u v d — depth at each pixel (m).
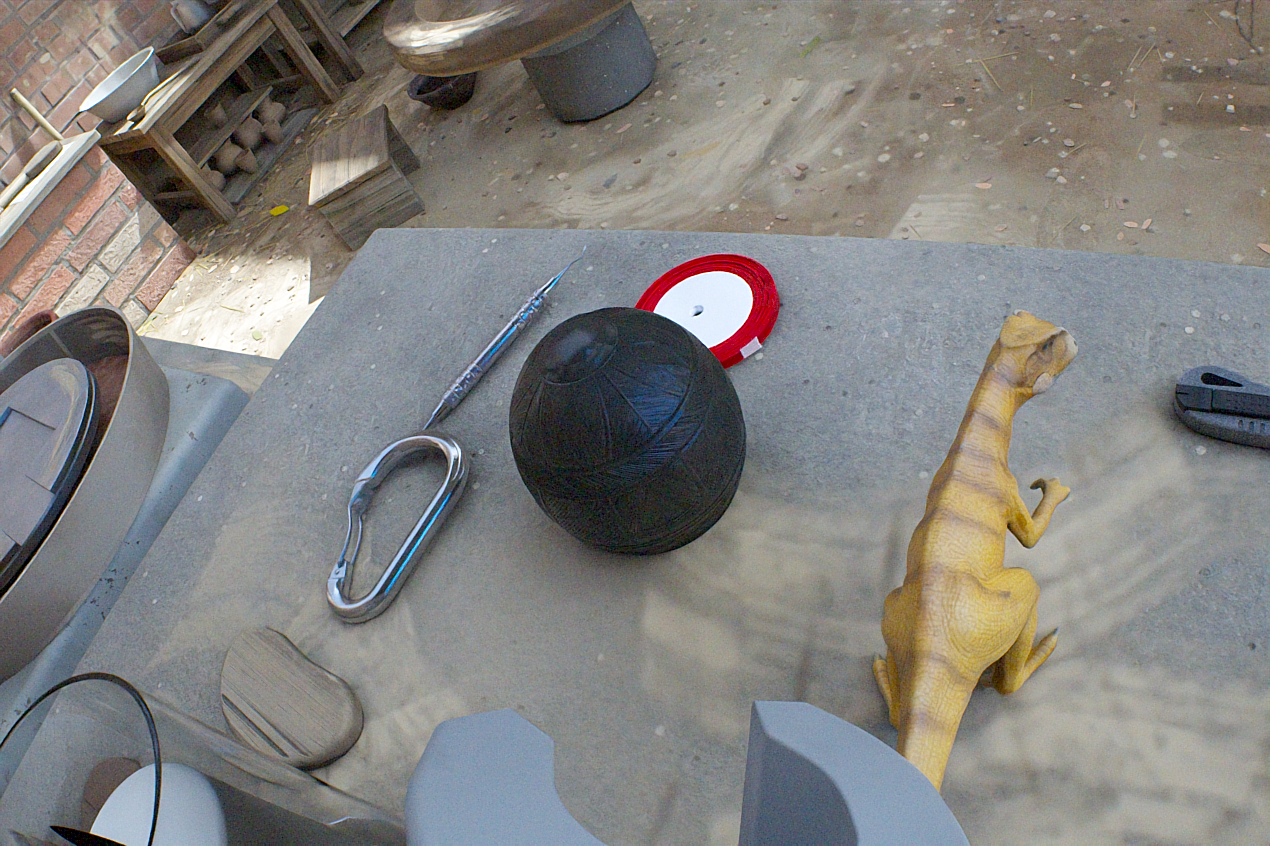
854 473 0.374
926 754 0.224
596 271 0.531
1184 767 0.248
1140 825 0.244
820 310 0.439
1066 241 1.373
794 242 0.477
